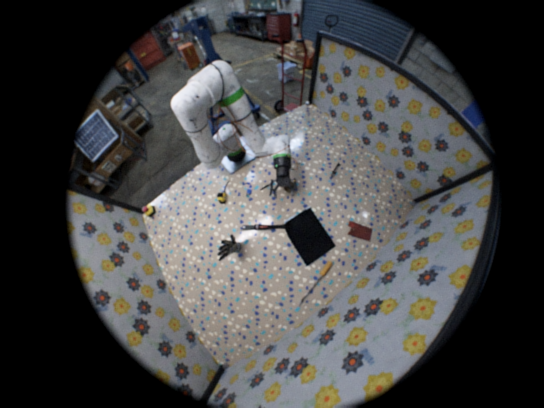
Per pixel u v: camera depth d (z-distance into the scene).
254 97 2.285
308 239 0.793
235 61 2.964
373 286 0.530
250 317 0.664
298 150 1.001
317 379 0.267
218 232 0.823
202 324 0.638
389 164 0.907
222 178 0.940
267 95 2.296
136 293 0.470
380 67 0.530
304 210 0.847
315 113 1.135
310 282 0.727
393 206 0.856
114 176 1.853
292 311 0.675
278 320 0.659
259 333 0.632
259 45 3.407
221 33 4.581
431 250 0.406
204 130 0.474
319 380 0.260
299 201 0.879
